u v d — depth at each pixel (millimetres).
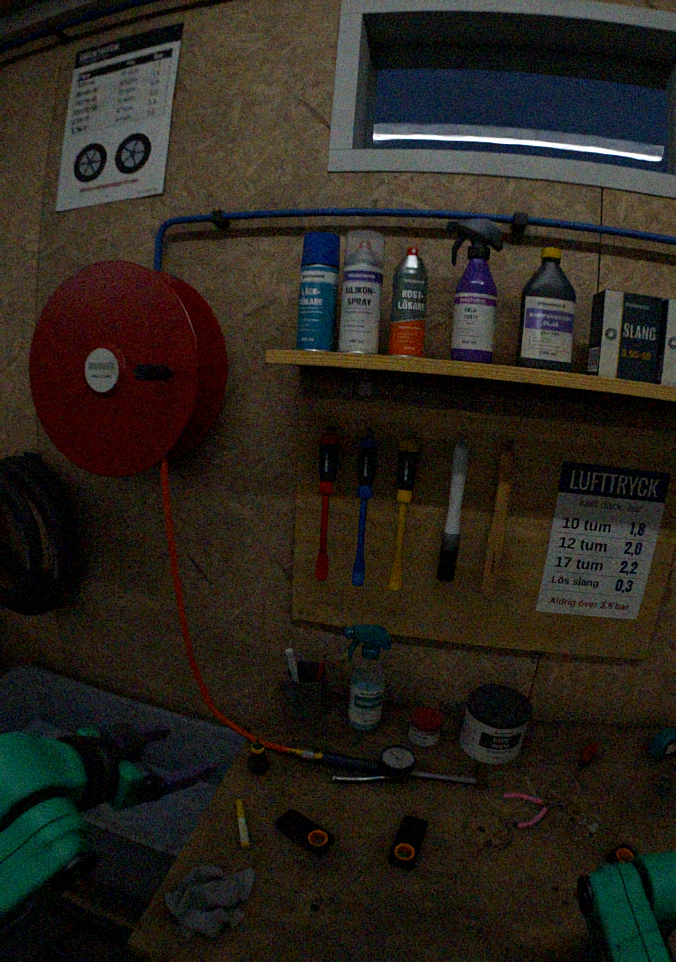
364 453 837
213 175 847
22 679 1141
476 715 820
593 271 755
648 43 667
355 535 922
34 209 937
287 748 815
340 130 782
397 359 686
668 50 669
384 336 852
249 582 1008
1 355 1032
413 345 736
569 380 644
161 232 855
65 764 325
